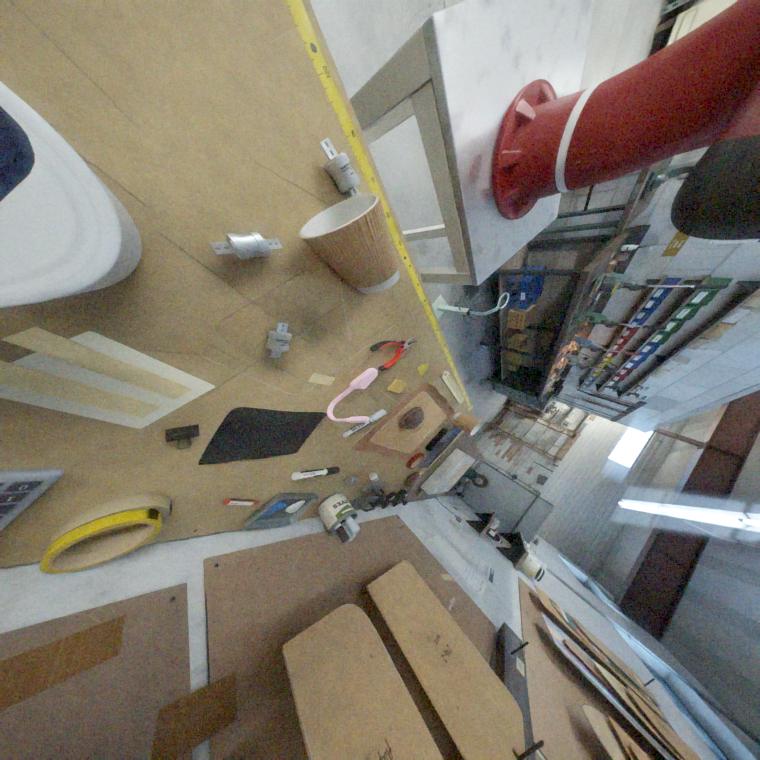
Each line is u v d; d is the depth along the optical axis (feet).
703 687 5.234
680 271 4.847
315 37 0.633
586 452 15.529
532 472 15.854
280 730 0.884
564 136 0.987
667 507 8.272
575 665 2.379
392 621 1.481
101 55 0.466
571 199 4.866
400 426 2.255
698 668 5.574
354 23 2.446
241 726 0.838
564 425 17.222
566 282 6.575
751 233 0.612
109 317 0.660
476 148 1.027
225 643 1.014
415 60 0.792
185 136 0.582
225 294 0.807
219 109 0.594
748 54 0.644
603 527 12.791
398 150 3.394
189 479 1.095
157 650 0.879
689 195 0.649
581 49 1.117
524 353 7.953
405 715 1.053
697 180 0.629
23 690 0.661
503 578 3.812
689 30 5.571
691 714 4.283
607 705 2.330
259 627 1.142
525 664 2.132
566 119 0.963
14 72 0.425
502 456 17.275
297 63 0.637
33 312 0.574
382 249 0.811
